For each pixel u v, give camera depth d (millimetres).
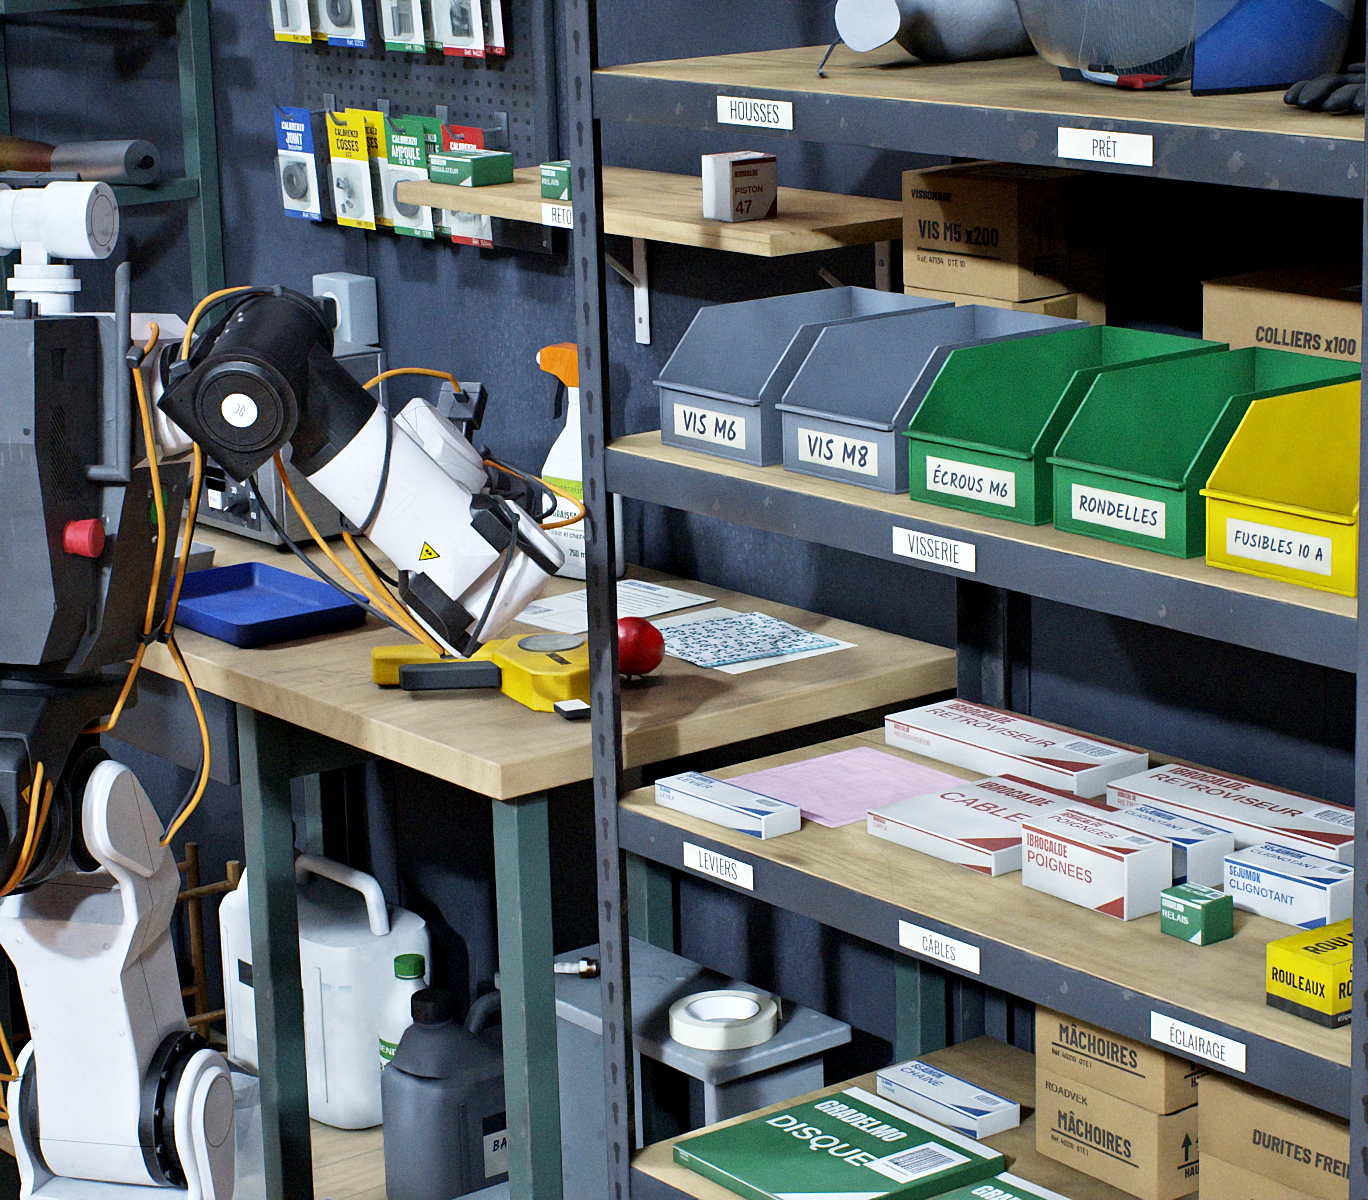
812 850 3130
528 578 3051
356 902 4454
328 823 4654
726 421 3122
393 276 4398
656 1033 3711
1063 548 2747
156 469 2946
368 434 2965
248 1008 4479
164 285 4869
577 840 4277
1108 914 2931
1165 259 3321
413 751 3400
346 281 4405
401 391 4427
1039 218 3248
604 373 3232
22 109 5120
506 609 3059
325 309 4416
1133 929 2896
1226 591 2605
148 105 4822
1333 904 2864
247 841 3757
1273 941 2705
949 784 3312
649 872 4072
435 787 4518
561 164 3695
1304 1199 3082
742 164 3467
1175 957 2827
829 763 3393
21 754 2915
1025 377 2999
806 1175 3284
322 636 3785
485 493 3363
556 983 3872
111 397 2941
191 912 4900
